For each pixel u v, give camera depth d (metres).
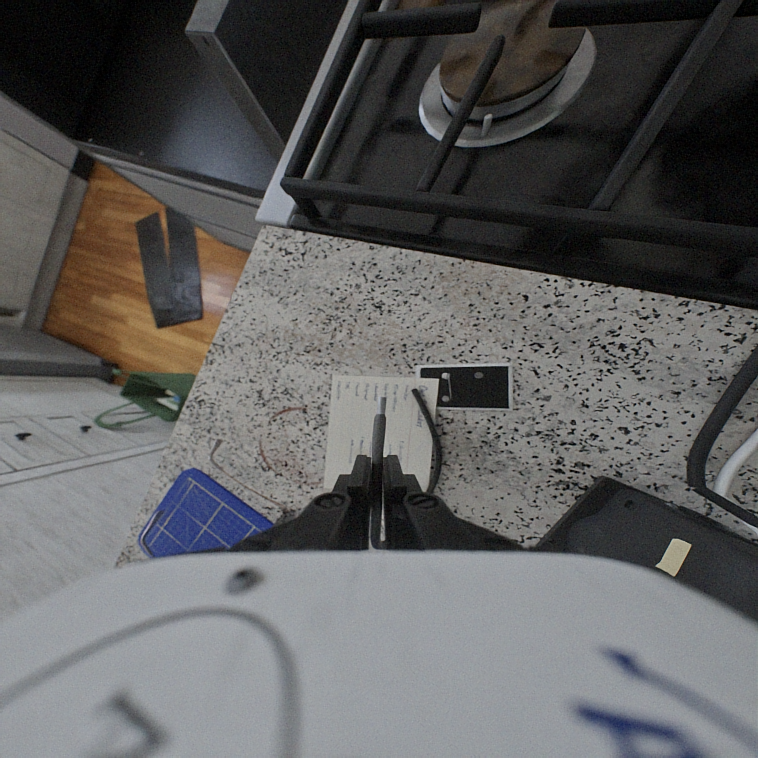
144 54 0.632
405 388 0.202
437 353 0.199
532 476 0.182
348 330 0.220
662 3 0.138
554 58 0.167
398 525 0.067
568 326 0.175
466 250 0.194
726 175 0.161
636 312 0.164
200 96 0.583
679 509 0.141
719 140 0.162
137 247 1.590
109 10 0.640
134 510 0.701
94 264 1.707
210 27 0.256
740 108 0.159
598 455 0.170
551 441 0.178
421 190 0.173
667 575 0.114
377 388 0.210
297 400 0.235
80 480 0.746
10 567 0.488
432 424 0.191
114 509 0.685
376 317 0.213
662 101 0.136
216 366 0.261
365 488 0.076
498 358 0.187
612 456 0.168
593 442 0.171
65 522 0.608
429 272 0.201
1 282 1.592
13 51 0.602
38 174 1.508
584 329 0.172
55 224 1.692
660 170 0.170
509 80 0.174
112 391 1.420
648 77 0.172
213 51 0.273
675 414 0.159
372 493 0.104
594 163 0.181
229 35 0.264
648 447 0.163
